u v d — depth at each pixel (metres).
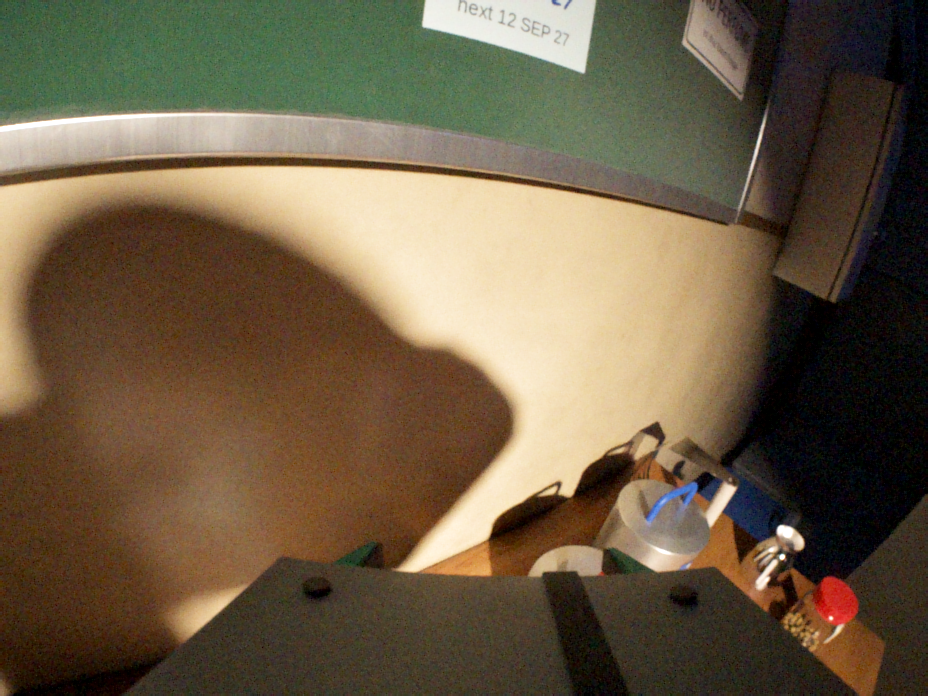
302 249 0.233
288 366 0.265
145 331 0.199
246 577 0.333
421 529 0.449
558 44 0.232
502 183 0.288
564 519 0.604
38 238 0.144
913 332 1.913
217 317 0.222
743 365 0.953
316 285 0.249
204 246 0.199
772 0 0.331
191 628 0.323
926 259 1.766
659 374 0.621
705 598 0.073
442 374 0.349
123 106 0.133
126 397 0.208
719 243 0.541
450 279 0.306
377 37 0.179
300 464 0.309
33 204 0.136
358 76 0.185
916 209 1.755
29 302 0.153
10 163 0.108
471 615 0.074
